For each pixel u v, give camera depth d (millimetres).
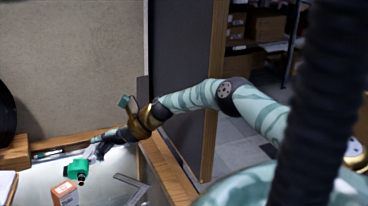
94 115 1021
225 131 2712
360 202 272
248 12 3079
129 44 962
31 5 805
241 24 2992
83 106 992
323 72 182
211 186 316
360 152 396
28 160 846
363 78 183
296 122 209
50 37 861
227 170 2311
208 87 633
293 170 220
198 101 660
